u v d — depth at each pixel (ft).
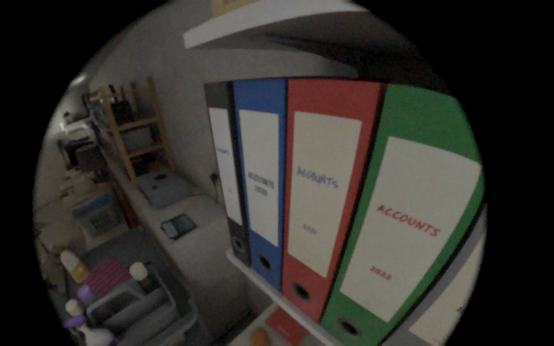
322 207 0.630
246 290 4.808
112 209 5.636
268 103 0.608
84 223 5.130
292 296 1.043
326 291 0.805
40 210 10.466
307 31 0.537
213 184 3.576
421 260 0.458
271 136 0.661
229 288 4.204
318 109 0.495
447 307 0.442
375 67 1.105
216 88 0.732
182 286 2.902
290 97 0.539
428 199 0.394
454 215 0.363
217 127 0.844
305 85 0.490
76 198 5.350
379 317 0.643
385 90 0.403
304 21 0.420
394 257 0.514
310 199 0.653
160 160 5.020
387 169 0.436
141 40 3.281
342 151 0.499
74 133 9.866
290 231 0.809
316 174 0.592
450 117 0.300
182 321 2.452
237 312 4.948
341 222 0.600
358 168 0.487
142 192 3.746
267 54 1.618
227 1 0.573
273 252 0.992
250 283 4.420
